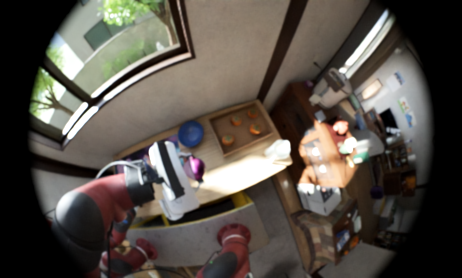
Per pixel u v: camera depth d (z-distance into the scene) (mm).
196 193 565
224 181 597
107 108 281
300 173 893
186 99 523
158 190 549
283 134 1048
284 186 1094
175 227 473
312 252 712
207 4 161
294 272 746
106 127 351
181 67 344
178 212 187
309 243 782
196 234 470
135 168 179
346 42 328
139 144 639
